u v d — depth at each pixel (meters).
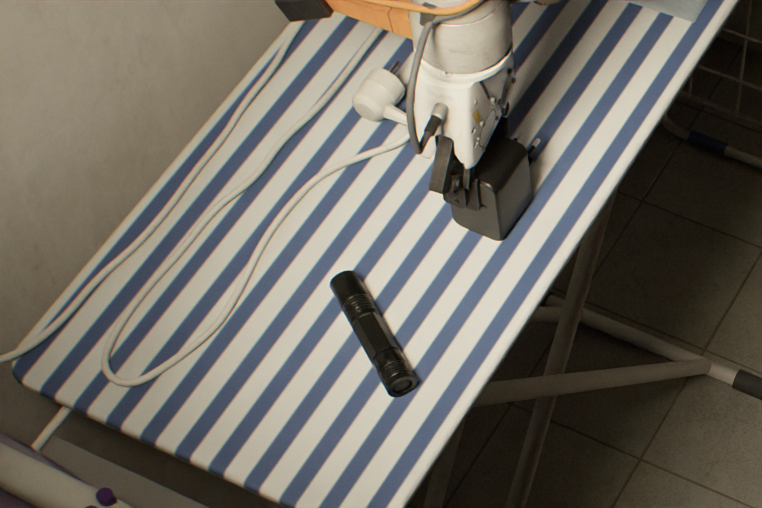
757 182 2.678
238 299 1.476
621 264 2.592
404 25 1.335
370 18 1.339
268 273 1.494
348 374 1.440
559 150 1.570
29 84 1.424
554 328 2.529
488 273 1.496
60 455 1.423
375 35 1.634
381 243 1.512
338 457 1.398
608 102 1.601
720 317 2.543
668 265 2.592
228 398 1.426
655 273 2.584
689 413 2.455
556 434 2.434
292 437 1.407
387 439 1.407
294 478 1.387
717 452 2.422
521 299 1.482
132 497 1.403
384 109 1.565
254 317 1.469
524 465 2.058
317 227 1.520
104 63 1.504
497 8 1.291
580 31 1.647
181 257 1.501
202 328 1.463
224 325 1.464
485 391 1.665
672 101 1.610
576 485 2.391
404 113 1.568
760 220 2.639
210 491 1.985
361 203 1.535
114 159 1.571
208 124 1.581
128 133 1.575
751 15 2.760
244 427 1.412
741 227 2.631
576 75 1.618
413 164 1.559
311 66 1.620
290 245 1.510
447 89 1.331
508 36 1.326
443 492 2.112
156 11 1.544
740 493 2.388
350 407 1.423
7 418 1.573
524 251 1.509
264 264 1.499
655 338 2.493
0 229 1.461
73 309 1.465
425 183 1.548
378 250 1.508
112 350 1.450
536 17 1.656
